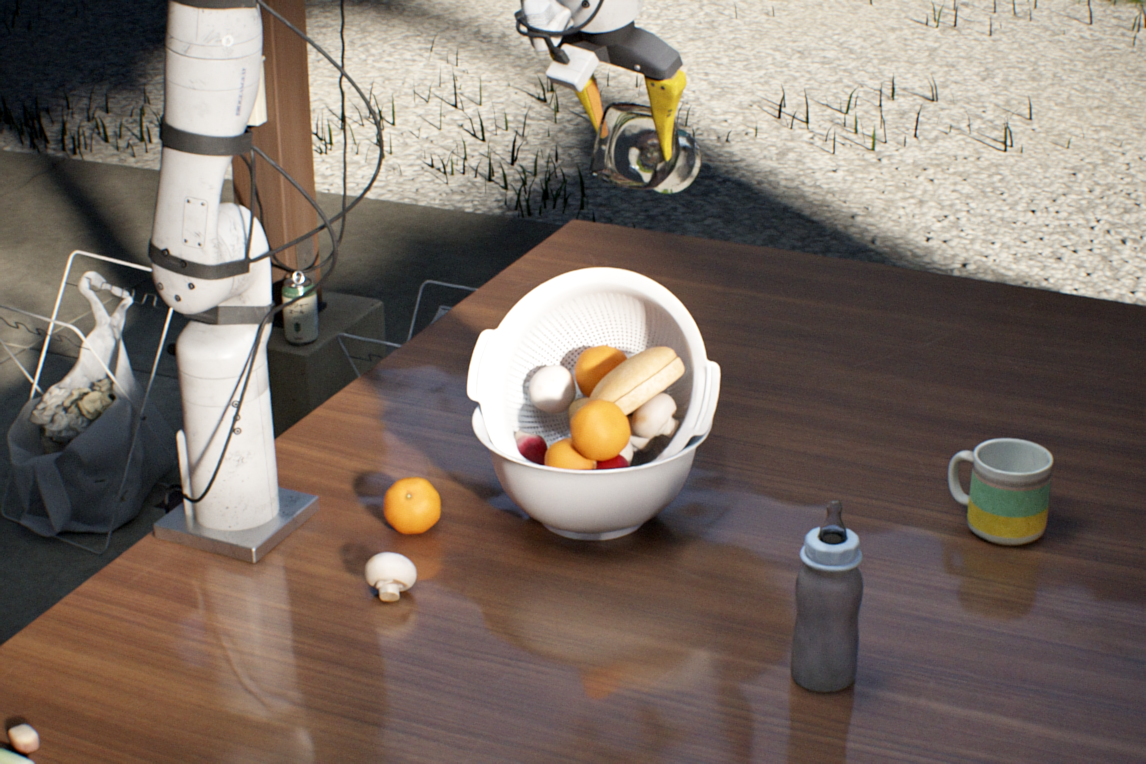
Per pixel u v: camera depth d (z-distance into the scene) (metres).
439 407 2.213
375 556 1.799
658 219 5.444
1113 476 2.031
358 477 2.047
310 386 3.531
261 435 1.877
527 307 1.945
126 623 1.763
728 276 2.601
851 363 2.322
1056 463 2.063
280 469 2.065
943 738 1.582
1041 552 1.878
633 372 1.847
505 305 2.507
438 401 2.228
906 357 2.339
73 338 4.658
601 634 1.748
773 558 1.877
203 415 1.847
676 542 1.909
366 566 1.801
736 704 1.638
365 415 2.193
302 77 3.483
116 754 1.564
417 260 5.144
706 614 1.779
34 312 4.824
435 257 5.164
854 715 1.618
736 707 1.633
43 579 3.544
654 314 1.942
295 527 1.933
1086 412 2.185
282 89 3.426
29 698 1.640
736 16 7.815
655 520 1.953
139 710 1.627
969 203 5.577
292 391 3.546
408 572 1.794
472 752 1.574
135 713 1.622
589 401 1.833
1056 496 1.990
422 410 2.205
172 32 1.671
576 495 1.837
